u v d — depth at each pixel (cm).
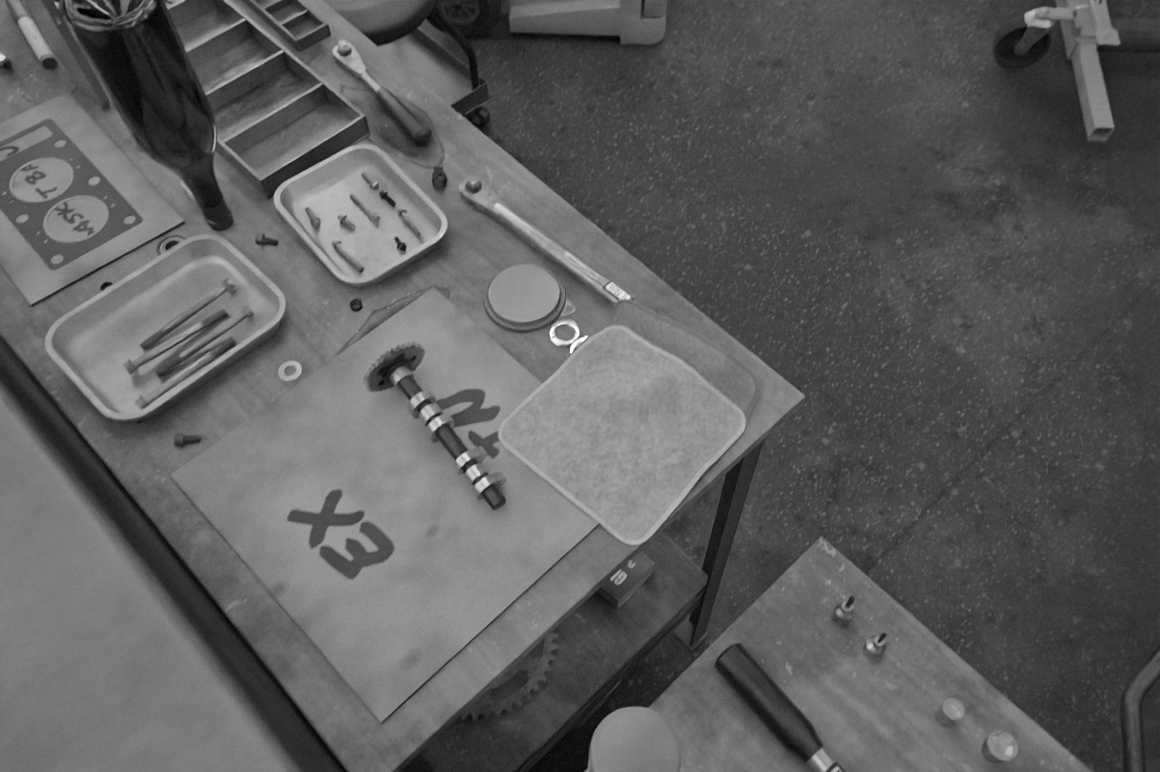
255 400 103.0
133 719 77.0
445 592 92.0
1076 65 235.3
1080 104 237.9
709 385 101.6
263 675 139.1
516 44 248.9
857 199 223.1
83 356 105.4
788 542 180.8
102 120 123.3
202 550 94.6
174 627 80.7
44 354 105.8
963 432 192.7
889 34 250.7
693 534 181.5
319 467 98.6
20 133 121.4
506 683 141.6
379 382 101.5
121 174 118.3
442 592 92.0
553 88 241.1
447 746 137.3
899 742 89.7
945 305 208.1
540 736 138.0
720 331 107.7
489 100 238.9
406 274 111.5
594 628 145.7
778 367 200.2
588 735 163.4
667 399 101.6
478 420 101.4
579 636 145.1
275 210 116.2
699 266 213.4
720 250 215.6
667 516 96.1
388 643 89.6
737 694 91.7
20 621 80.9
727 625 172.9
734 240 217.1
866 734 90.0
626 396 100.8
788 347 202.7
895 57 246.5
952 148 230.9
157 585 93.9
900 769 88.6
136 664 79.1
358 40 131.1
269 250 113.2
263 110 123.9
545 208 116.6
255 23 127.8
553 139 232.5
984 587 176.7
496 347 106.0
